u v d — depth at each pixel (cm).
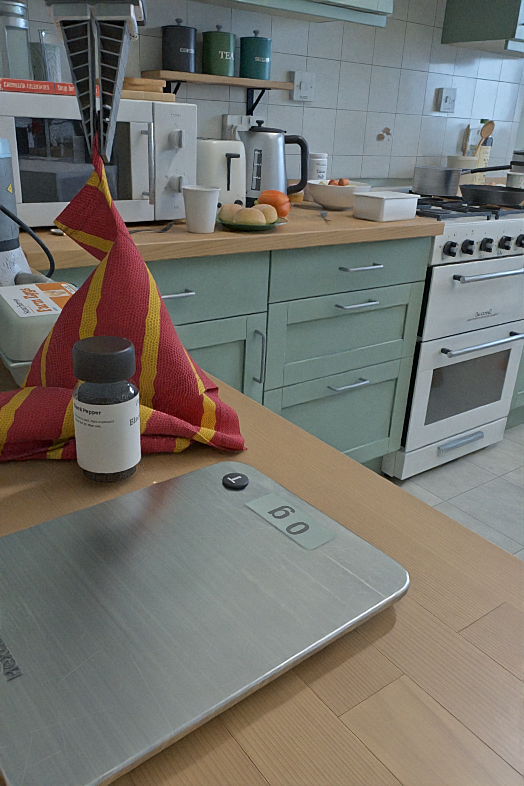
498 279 214.4
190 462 49.2
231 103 199.2
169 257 135.7
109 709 26.4
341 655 32.1
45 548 35.9
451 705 29.6
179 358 49.6
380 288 184.2
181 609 32.0
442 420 223.9
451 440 231.9
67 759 24.3
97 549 36.0
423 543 41.2
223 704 27.0
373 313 187.3
